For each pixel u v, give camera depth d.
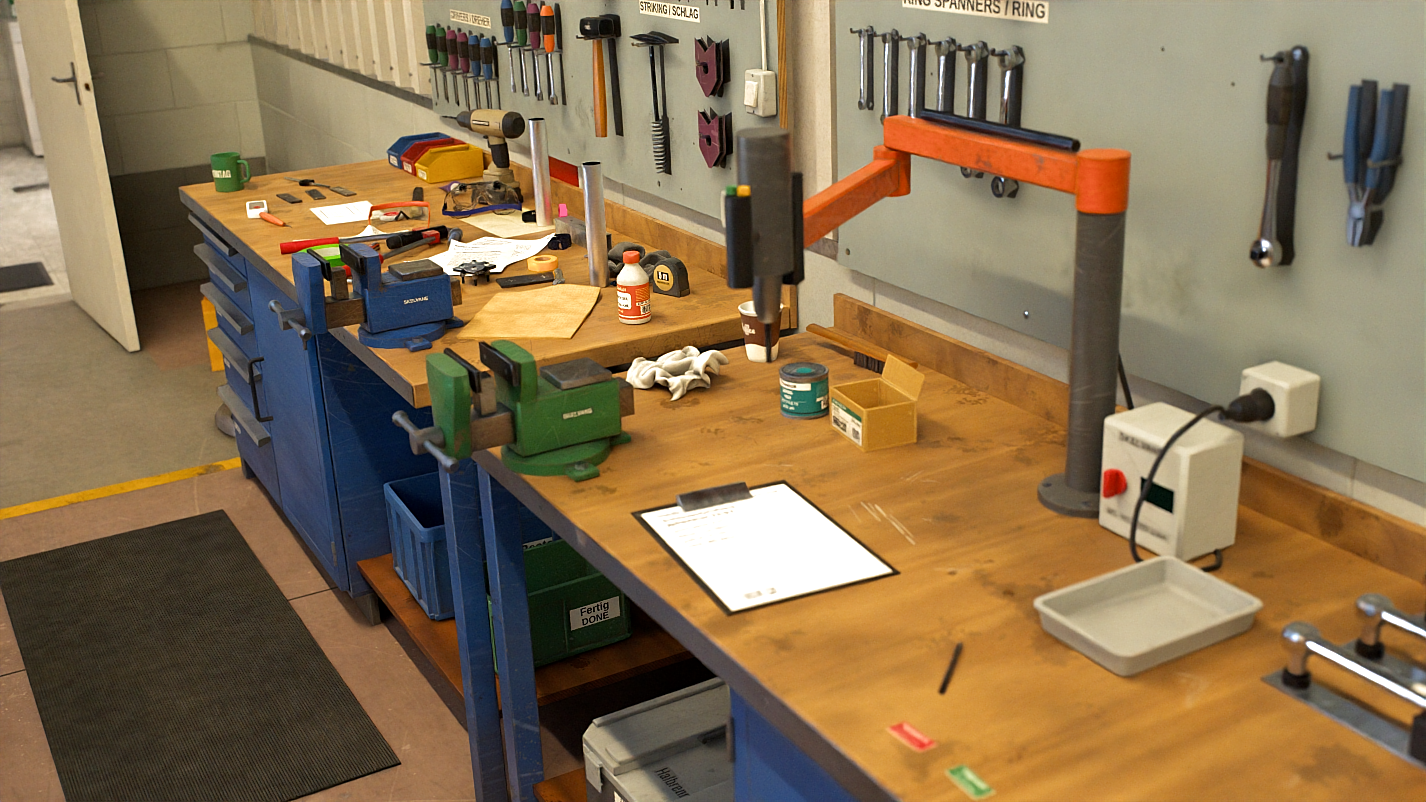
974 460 2.125
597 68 3.295
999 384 2.349
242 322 3.845
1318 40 1.707
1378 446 1.748
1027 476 2.065
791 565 1.831
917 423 2.268
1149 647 1.554
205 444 4.743
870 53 2.470
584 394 2.151
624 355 2.717
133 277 6.503
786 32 2.767
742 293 2.961
